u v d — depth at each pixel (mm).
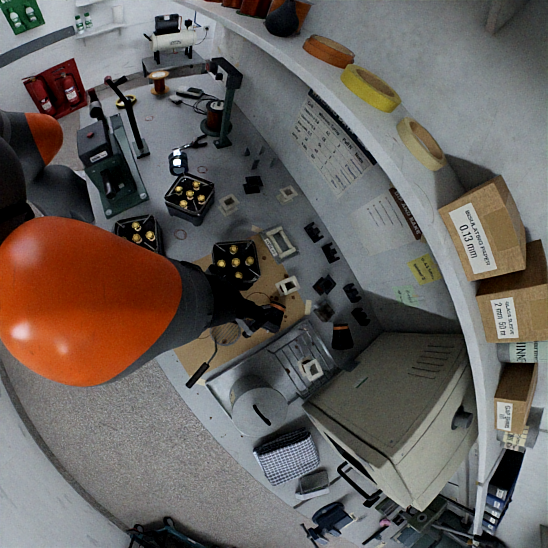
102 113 462
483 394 192
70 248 87
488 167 220
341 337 586
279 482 402
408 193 210
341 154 496
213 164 642
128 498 763
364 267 648
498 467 199
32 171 273
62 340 71
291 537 977
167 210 564
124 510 689
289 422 528
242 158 681
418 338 505
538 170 136
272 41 223
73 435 806
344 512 412
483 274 182
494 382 205
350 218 595
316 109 469
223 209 612
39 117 202
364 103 229
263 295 595
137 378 1123
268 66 484
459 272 202
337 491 496
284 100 535
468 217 178
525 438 130
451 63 156
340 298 669
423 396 312
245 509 1020
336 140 482
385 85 241
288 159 690
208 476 1056
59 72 808
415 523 309
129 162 541
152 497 844
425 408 281
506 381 201
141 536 539
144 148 568
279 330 585
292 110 538
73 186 453
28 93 713
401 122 228
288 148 657
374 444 275
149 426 1054
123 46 1073
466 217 181
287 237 649
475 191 158
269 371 547
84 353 84
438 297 443
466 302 197
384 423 311
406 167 212
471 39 95
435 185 230
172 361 482
